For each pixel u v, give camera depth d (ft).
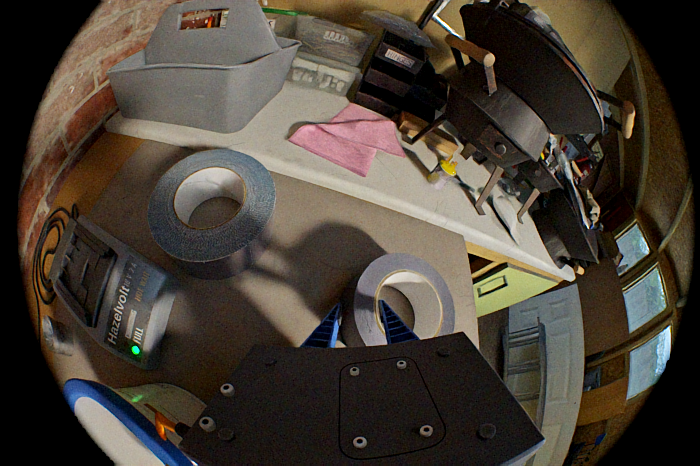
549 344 3.411
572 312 3.333
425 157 1.410
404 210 1.066
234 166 0.649
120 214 0.488
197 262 0.450
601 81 0.969
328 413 0.173
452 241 1.113
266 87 0.918
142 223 0.533
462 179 1.472
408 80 1.373
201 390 0.371
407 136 1.464
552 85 0.494
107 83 0.378
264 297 0.622
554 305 4.031
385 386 0.213
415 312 0.780
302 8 1.426
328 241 0.828
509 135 0.829
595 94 0.350
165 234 0.436
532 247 1.460
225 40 0.678
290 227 0.797
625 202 2.963
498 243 1.245
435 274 0.731
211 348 0.462
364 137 1.196
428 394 0.186
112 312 0.246
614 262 2.867
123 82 0.411
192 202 0.638
